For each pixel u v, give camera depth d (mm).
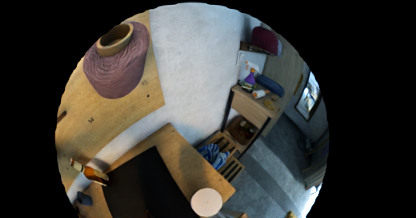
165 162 392
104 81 67
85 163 234
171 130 471
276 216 760
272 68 707
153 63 229
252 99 581
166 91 368
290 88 661
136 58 68
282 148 1305
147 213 192
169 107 436
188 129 662
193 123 654
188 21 173
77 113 141
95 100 175
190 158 399
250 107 634
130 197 309
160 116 435
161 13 103
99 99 183
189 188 340
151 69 240
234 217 337
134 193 319
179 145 430
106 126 250
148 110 337
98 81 61
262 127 631
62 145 114
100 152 306
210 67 412
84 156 221
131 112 293
